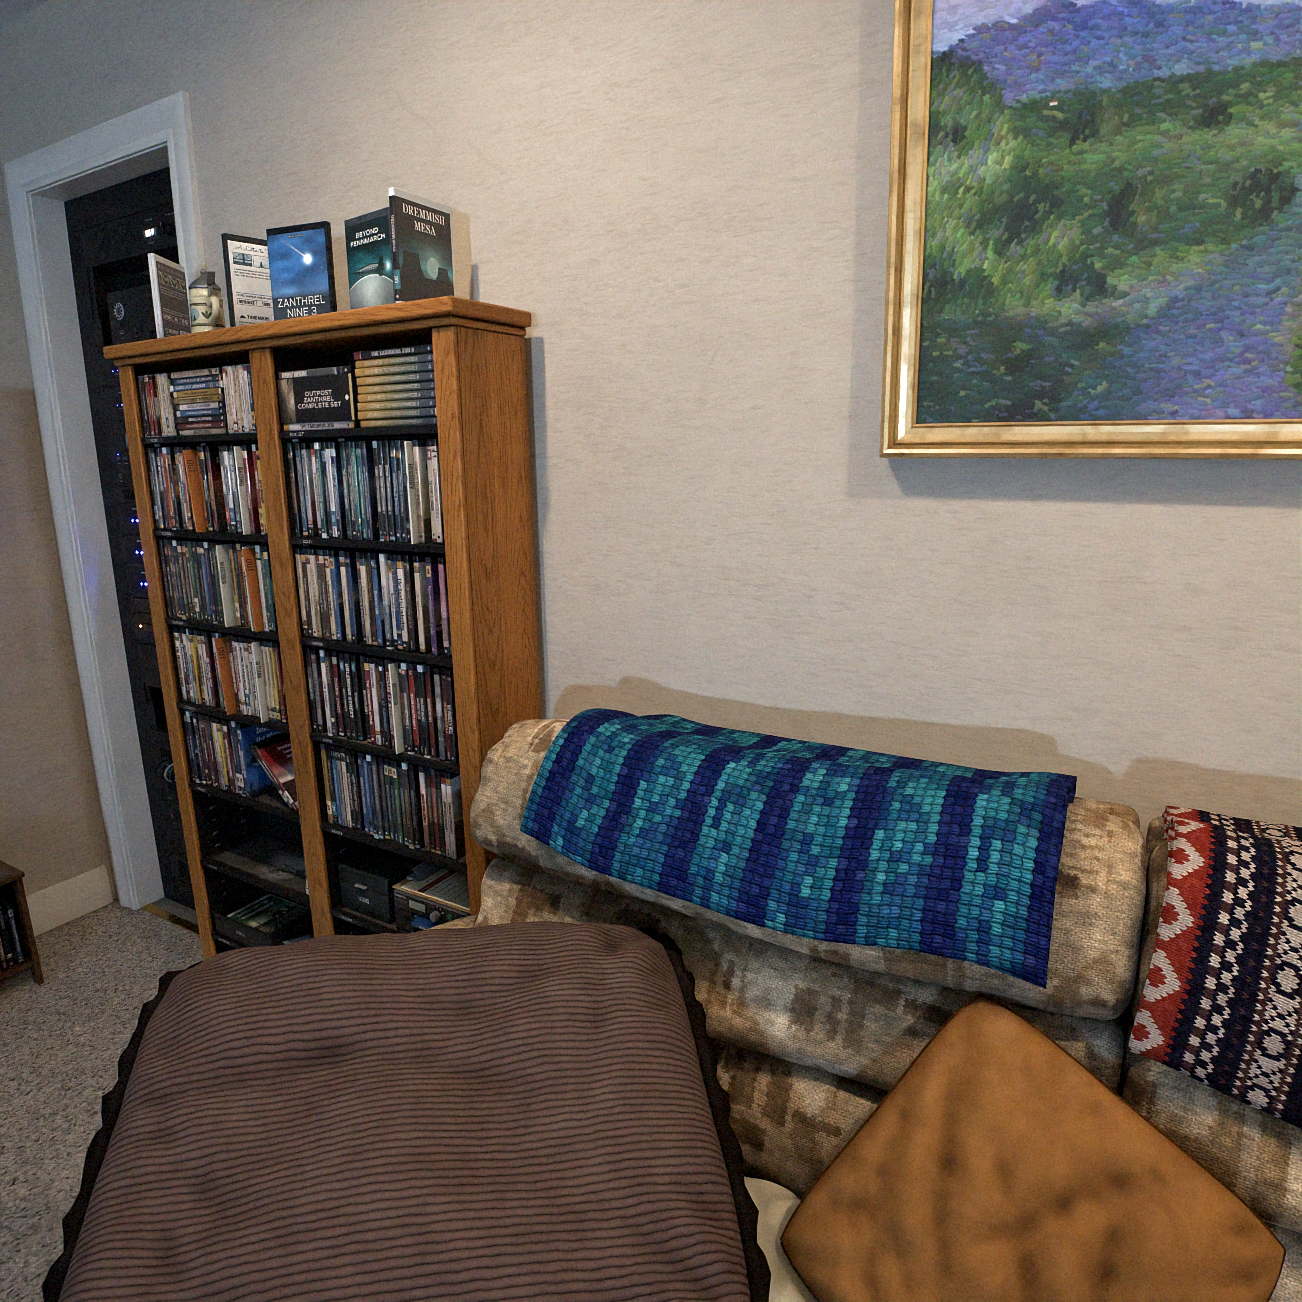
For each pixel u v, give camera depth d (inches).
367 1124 29.88
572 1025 34.46
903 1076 34.69
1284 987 30.12
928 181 42.74
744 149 47.92
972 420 44.04
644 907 45.31
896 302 44.34
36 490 92.24
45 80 79.23
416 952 37.33
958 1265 29.58
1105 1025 35.14
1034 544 44.60
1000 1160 30.60
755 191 48.10
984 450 43.44
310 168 64.44
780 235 47.92
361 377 55.59
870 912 36.39
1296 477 38.39
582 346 55.72
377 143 60.76
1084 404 41.34
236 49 65.90
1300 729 40.24
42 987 86.38
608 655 59.61
